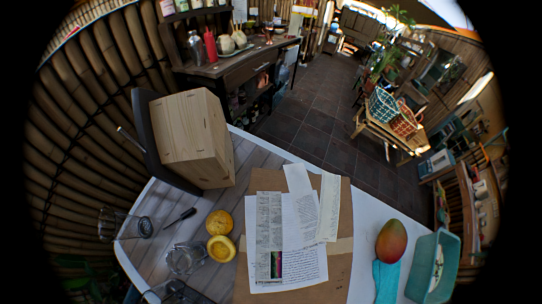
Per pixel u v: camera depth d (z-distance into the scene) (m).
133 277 0.167
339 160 1.248
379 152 1.326
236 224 0.304
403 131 0.891
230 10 0.528
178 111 0.159
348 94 1.944
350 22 3.333
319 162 1.229
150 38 0.363
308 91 1.854
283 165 0.391
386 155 1.308
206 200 0.330
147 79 0.503
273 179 0.365
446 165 0.654
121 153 0.521
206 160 0.195
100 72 0.221
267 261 0.255
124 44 0.255
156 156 0.164
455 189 0.536
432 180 0.835
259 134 1.375
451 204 0.536
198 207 0.318
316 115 1.569
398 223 0.222
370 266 0.228
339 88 2.019
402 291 0.140
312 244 0.276
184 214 0.289
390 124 1.016
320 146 1.326
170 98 0.151
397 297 0.133
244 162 0.394
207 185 0.312
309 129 1.439
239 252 0.264
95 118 0.295
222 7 0.469
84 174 0.281
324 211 0.320
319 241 0.279
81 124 0.222
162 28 0.341
